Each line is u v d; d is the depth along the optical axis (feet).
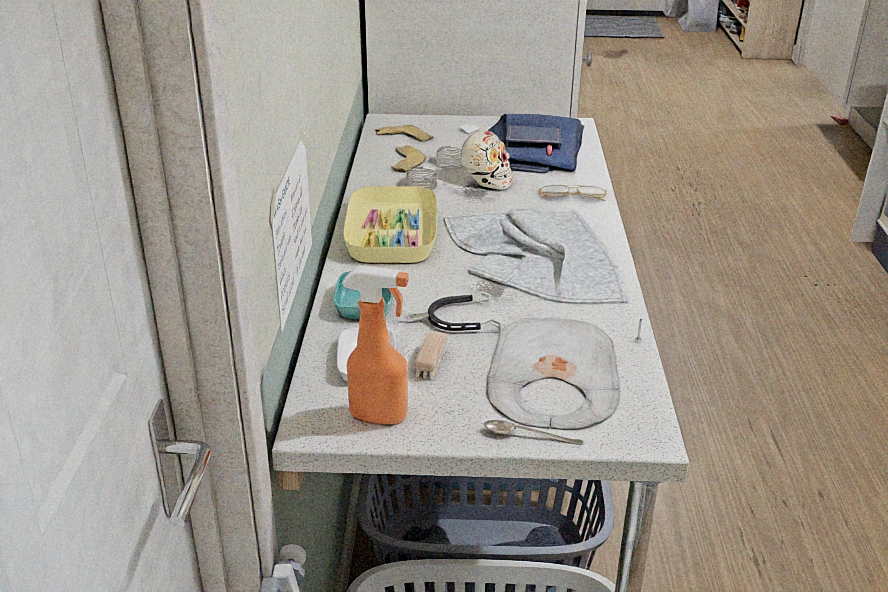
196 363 3.776
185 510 3.425
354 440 4.380
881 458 8.768
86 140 2.952
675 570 7.601
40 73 2.671
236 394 3.861
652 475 4.316
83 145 2.930
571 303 5.410
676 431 4.454
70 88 2.825
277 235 4.585
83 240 2.996
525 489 7.890
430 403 4.619
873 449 8.874
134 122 3.222
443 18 7.670
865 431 9.097
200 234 3.479
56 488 2.824
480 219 6.268
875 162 11.808
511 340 5.070
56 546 2.802
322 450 4.319
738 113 16.321
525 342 5.059
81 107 2.908
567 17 7.635
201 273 3.563
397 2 7.616
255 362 3.986
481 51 7.797
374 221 6.167
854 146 15.113
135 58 3.108
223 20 3.526
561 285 5.479
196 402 3.830
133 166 3.305
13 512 2.528
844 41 13.778
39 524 2.706
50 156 2.747
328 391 4.694
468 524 7.985
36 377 2.690
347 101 7.100
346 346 5.015
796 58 18.594
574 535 7.814
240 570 4.366
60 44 2.752
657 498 8.296
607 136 15.385
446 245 5.988
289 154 4.873
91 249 3.053
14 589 2.544
